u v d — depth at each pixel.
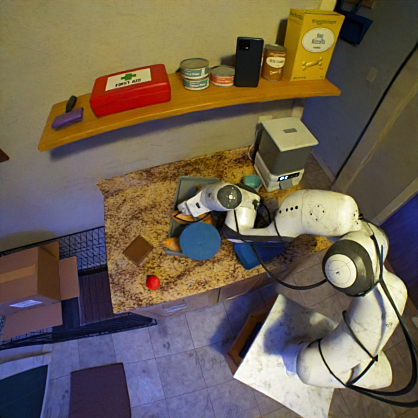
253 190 0.702
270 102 0.944
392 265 1.722
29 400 1.093
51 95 0.613
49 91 0.599
